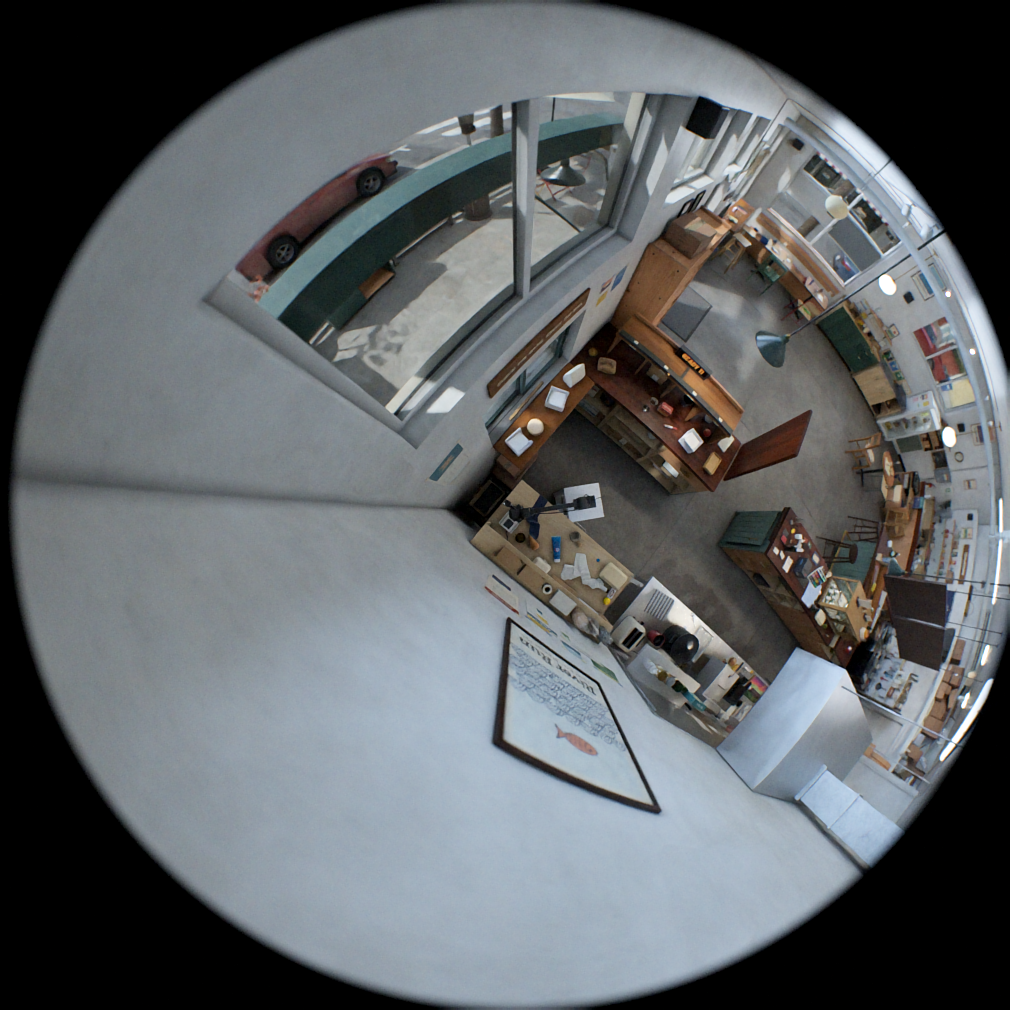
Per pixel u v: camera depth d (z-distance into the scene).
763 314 3.373
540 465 3.282
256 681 0.231
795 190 1.549
